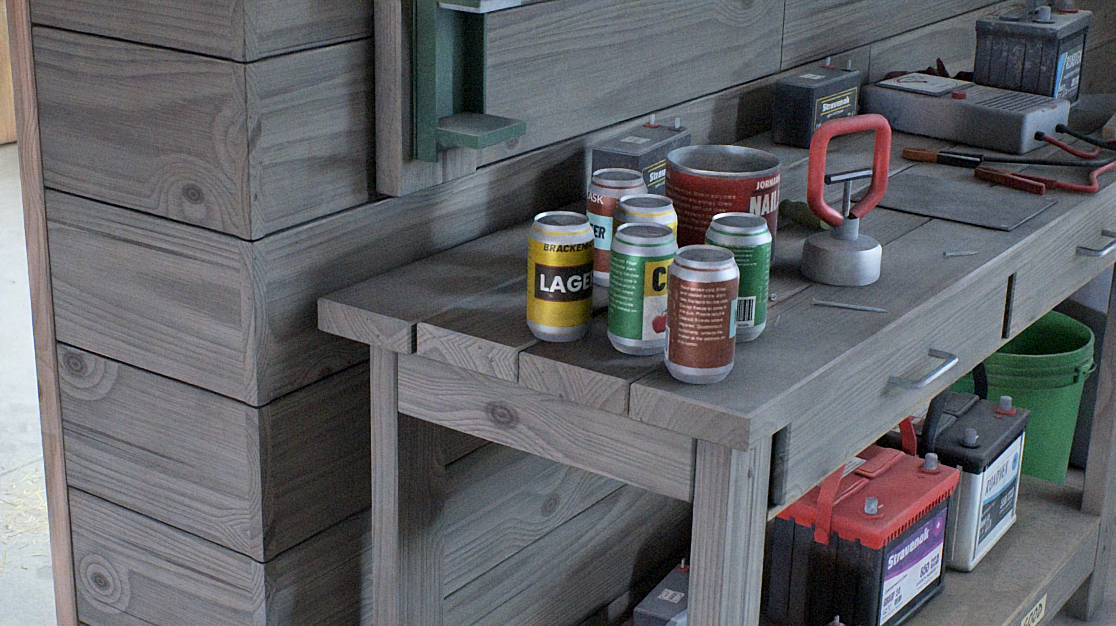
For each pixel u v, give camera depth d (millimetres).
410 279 1884
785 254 2006
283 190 1762
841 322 1783
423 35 1813
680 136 2160
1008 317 2189
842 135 2576
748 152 1996
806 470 1742
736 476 1632
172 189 1786
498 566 2259
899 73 2884
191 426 1868
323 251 1832
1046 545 2738
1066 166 2438
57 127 1868
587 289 1694
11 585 2938
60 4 1812
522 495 2268
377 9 1809
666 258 1642
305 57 1748
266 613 1879
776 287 1889
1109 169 2409
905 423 2535
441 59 1863
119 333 1898
